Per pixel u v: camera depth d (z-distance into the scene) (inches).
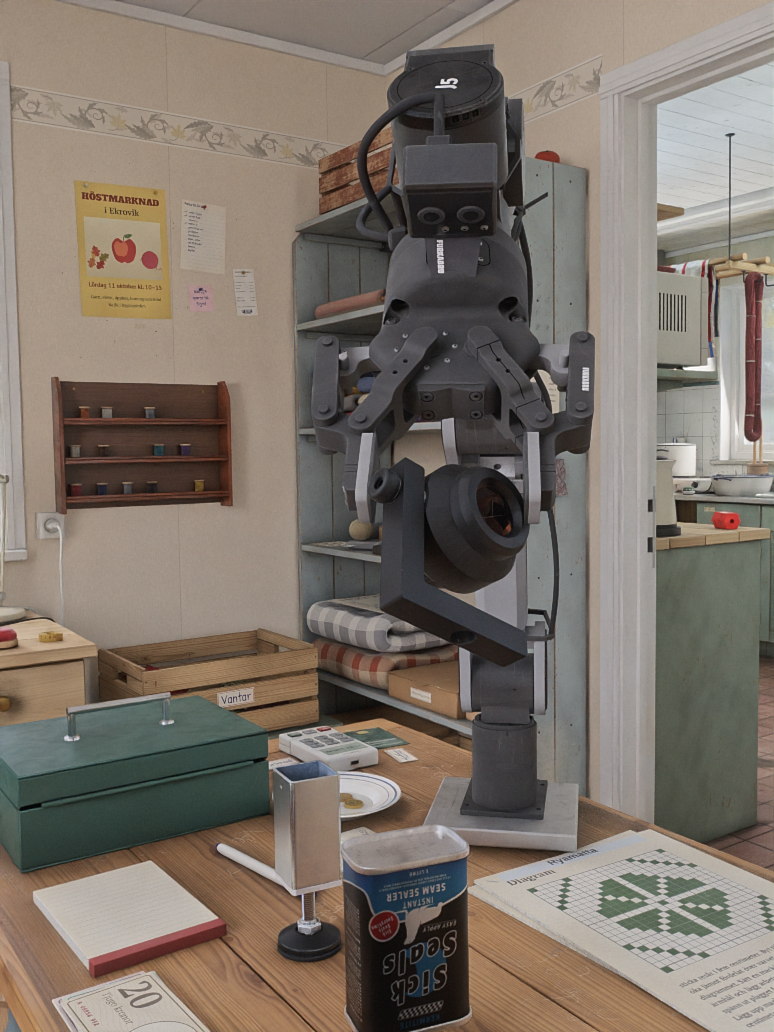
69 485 106.57
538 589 96.31
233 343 116.66
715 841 112.64
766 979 26.89
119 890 32.57
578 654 99.77
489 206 17.56
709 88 135.69
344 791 42.23
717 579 111.14
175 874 34.58
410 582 15.49
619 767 98.44
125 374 109.63
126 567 110.78
